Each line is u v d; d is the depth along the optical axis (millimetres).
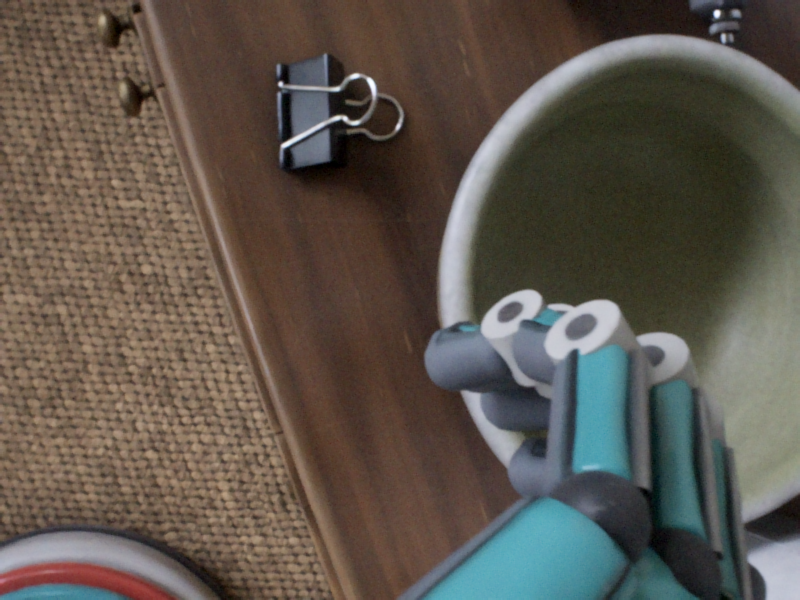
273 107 288
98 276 1021
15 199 991
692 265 311
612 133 291
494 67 304
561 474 89
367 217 298
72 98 998
